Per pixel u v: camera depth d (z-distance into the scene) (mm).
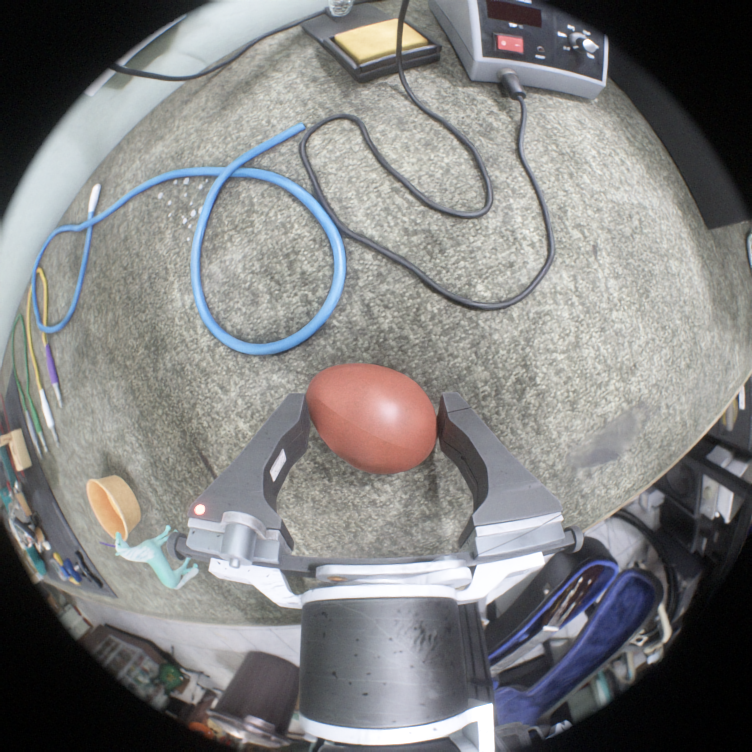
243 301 207
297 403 159
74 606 2005
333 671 56
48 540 338
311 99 182
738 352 162
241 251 203
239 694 895
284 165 192
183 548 97
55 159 134
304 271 201
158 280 213
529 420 198
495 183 180
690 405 180
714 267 157
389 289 197
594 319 184
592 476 198
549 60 117
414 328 198
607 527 1003
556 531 103
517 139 172
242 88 183
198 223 196
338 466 215
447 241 189
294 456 156
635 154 156
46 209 184
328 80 177
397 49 133
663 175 154
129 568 276
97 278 221
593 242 177
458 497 210
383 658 58
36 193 145
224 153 194
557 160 170
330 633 66
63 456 265
